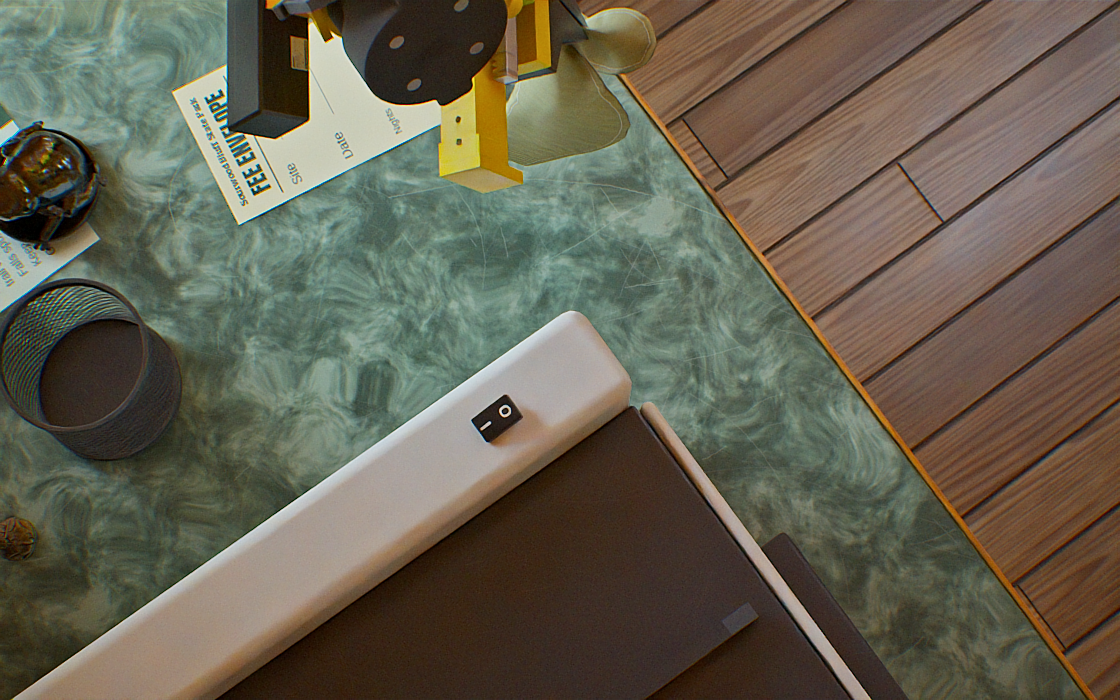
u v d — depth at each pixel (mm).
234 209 1199
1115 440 2102
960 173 2159
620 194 1201
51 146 1174
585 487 968
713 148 2165
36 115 1212
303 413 1176
